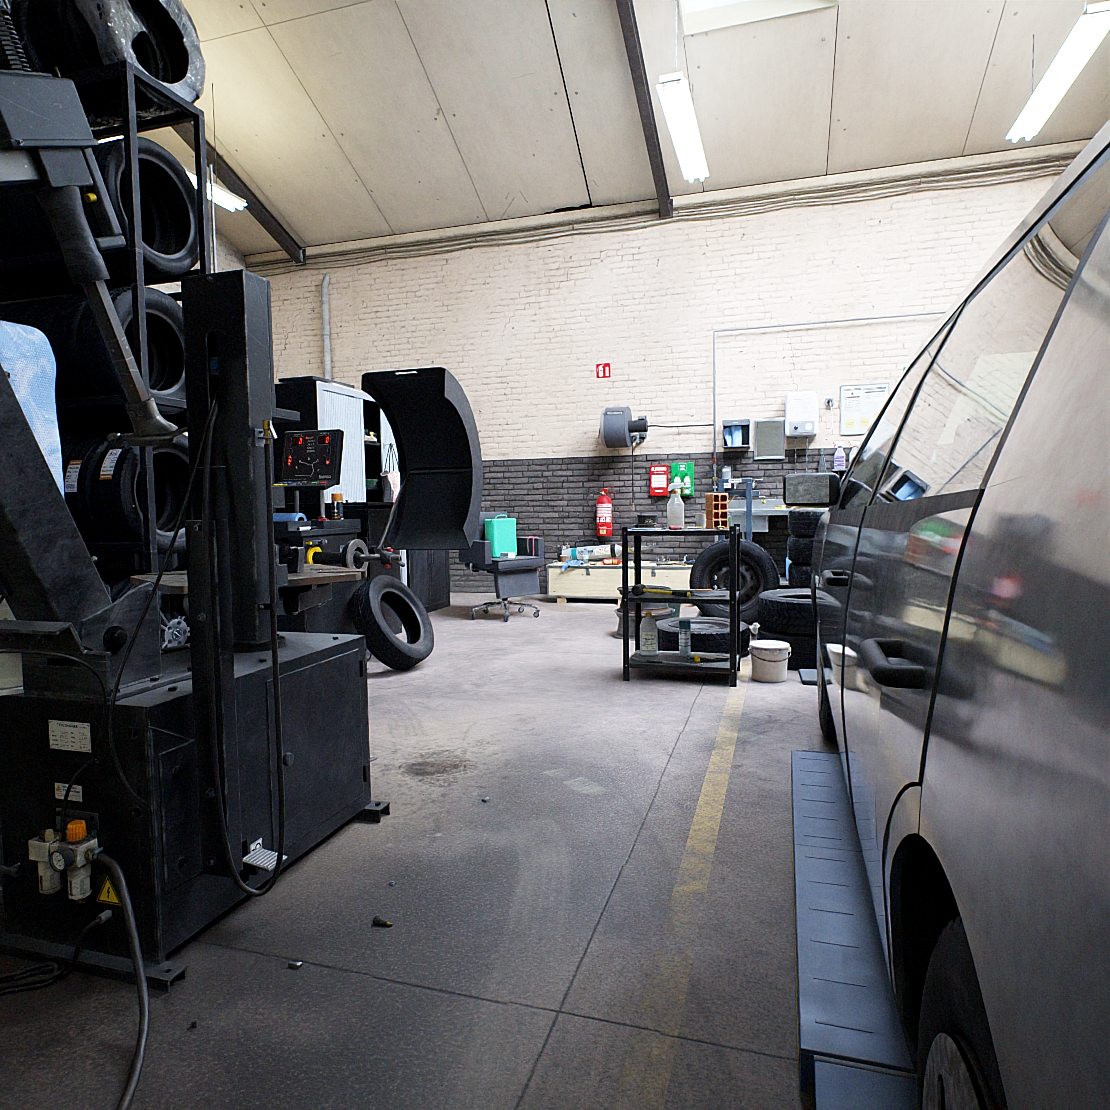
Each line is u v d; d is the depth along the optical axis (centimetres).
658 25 563.9
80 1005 147.7
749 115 631.9
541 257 773.3
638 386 751.9
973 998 59.5
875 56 572.0
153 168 383.5
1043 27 539.2
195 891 165.3
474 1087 125.3
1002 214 648.2
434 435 471.9
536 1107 120.9
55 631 143.8
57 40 343.4
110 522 353.8
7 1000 149.6
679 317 735.4
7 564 147.4
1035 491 52.3
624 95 624.2
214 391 171.8
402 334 825.7
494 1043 135.4
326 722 211.9
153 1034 139.2
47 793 162.4
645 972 155.0
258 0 574.1
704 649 451.3
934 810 63.2
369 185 750.3
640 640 423.6
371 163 721.8
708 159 680.8
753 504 723.4
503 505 802.7
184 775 161.3
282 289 867.6
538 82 620.1
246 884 181.0
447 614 662.4
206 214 385.9
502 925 173.2
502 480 801.3
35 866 164.9
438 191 749.2
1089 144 93.2
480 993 149.3
